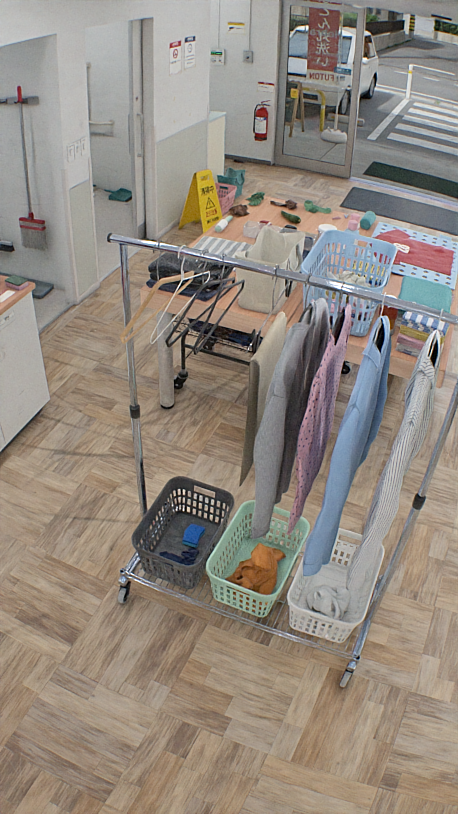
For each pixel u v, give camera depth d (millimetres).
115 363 3815
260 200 3885
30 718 2079
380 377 1807
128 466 3150
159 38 4067
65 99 3387
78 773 1917
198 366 3803
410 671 2264
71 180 3771
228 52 6133
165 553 2500
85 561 2688
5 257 4572
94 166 6055
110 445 3263
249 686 2238
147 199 4957
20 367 3032
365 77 9811
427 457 3227
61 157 3609
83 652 2332
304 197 6075
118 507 2939
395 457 1425
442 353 2629
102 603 2522
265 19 5701
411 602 2529
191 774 1941
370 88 10548
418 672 2258
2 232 4422
